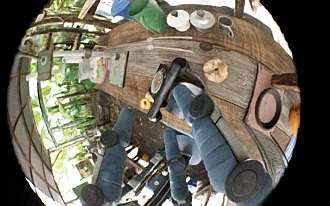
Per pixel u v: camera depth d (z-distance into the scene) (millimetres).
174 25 248
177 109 296
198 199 992
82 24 348
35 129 706
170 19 247
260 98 152
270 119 133
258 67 147
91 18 373
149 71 429
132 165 1509
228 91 254
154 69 411
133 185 549
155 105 264
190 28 271
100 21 451
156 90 319
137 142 1976
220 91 272
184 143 1034
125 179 1455
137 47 440
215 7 548
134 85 503
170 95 279
